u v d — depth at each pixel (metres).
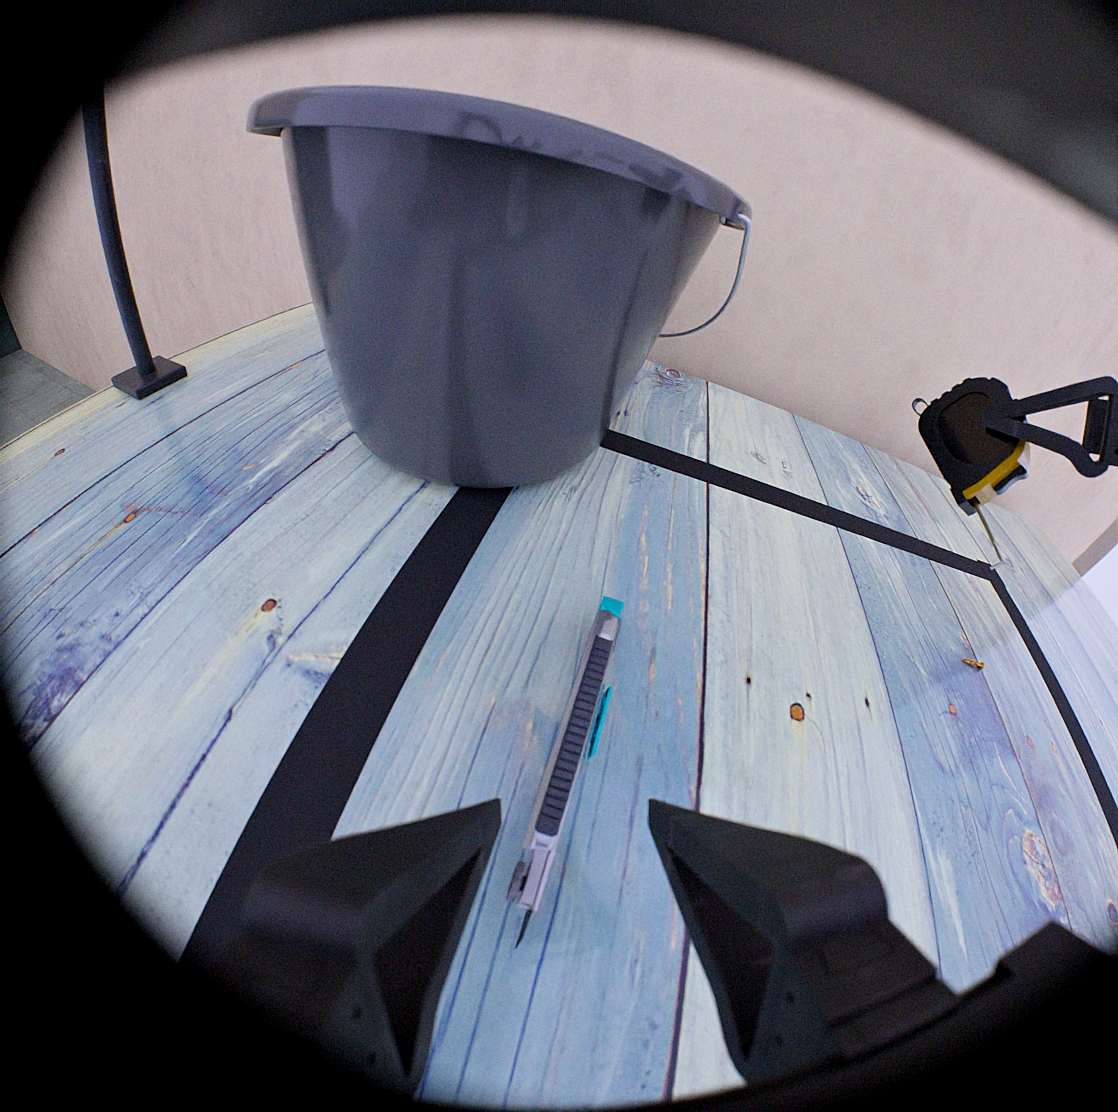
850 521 0.425
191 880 0.065
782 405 0.702
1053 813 0.177
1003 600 0.397
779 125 0.439
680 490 0.372
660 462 0.399
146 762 0.085
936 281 0.528
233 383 0.285
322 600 0.184
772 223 0.526
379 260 0.149
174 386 0.251
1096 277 0.444
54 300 0.656
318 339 0.391
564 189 0.141
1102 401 0.171
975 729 0.235
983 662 0.289
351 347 0.190
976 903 0.128
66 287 0.627
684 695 0.214
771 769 0.188
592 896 0.121
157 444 0.202
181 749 0.097
